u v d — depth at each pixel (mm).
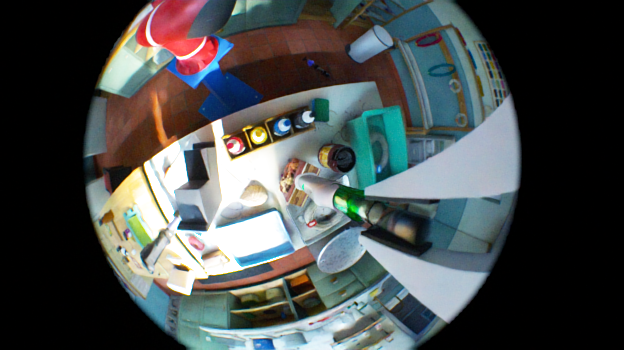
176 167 406
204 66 359
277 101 509
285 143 541
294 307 967
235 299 1176
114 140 517
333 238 797
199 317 539
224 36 943
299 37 1237
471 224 781
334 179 601
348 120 616
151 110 816
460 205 1102
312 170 435
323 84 1406
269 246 569
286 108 524
